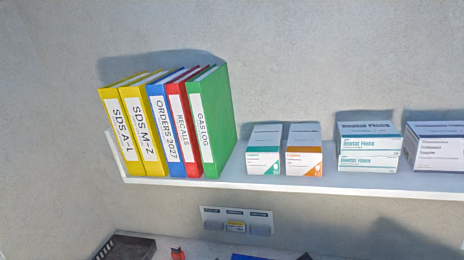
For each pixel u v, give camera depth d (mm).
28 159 1003
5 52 930
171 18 833
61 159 1136
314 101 834
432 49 687
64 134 1151
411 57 708
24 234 987
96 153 1216
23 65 988
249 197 1092
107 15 886
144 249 1286
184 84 680
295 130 809
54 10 931
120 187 1283
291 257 1131
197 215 1229
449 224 906
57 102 1120
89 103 1087
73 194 1193
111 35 916
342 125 729
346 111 821
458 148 602
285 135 916
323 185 663
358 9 690
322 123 860
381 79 752
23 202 985
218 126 759
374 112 800
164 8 824
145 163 803
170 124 710
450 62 690
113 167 1229
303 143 725
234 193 1104
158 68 927
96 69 999
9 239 938
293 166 705
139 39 895
